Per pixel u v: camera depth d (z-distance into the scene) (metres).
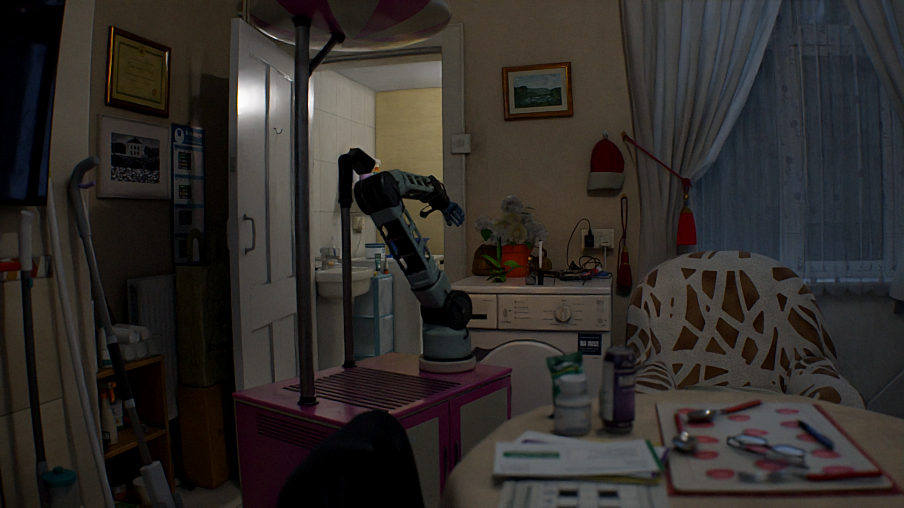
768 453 0.840
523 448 0.886
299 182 1.686
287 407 1.668
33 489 1.436
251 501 1.776
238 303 2.486
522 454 0.864
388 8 1.659
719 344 2.346
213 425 2.537
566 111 2.928
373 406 1.689
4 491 1.347
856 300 2.647
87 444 1.646
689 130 2.688
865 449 0.835
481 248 2.805
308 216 1.702
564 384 0.996
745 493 0.727
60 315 1.582
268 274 2.829
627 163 2.883
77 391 1.626
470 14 3.040
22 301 1.356
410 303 4.283
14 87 1.323
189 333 2.533
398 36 1.859
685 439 0.906
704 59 2.649
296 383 1.925
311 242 3.488
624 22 2.744
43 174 1.437
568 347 2.283
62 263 1.536
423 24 1.800
